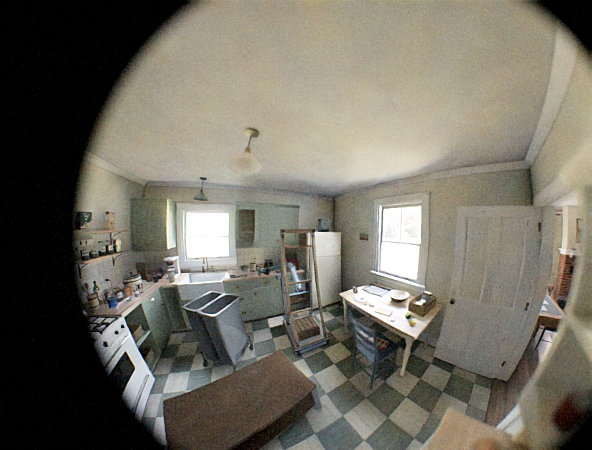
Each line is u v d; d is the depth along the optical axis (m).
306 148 1.210
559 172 0.184
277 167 1.577
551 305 0.959
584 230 0.131
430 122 0.790
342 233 3.397
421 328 1.217
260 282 2.009
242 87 0.413
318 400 0.801
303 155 1.347
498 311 1.002
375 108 0.722
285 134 0.941
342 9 0.165
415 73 0.436
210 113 0.486
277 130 0.870
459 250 1.358
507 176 1.064
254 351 1.325
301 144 1.128
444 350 1.369
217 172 1.370
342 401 0.909
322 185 2.523
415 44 0.289
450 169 1.511
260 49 0.255
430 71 0.407
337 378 1.195
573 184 0.152
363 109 0.735
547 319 0.820
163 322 0.759
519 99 0.356
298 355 1.463
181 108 0.330
